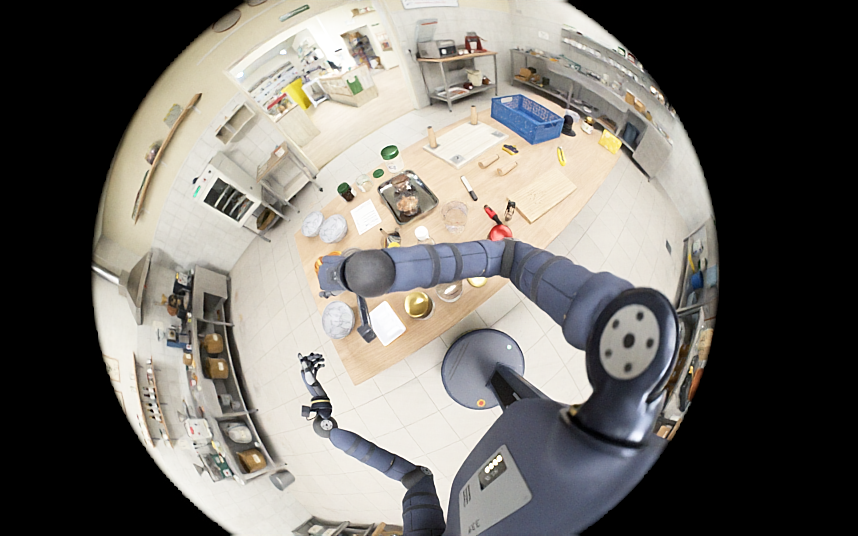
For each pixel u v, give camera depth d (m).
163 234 1.113
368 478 1.047
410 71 1.691
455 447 1.016
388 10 0.649
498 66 1.860
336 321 0.637
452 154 0.713
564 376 0.947
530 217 0.540
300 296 1.831
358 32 3.177
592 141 0.540
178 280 1.381
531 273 0.244
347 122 2.854
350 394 1.378
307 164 2.241
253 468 0.845
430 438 1.095
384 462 0.322
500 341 0.982
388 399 1.288
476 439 0.998
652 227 0.814
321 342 1.600
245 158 1.555
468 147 0.704
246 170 1.687
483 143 0.690
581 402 0.804
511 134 0.689
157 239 1.037
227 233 2.110
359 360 0.585
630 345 0.063
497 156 0.645
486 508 0.073
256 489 0.681
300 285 1.874
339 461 1.168
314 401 0.398
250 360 1.835
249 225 2.327
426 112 2.261
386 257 0.254
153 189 0.631
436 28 1.049
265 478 0.970
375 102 2.897
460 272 0.300
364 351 0.590
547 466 0.073
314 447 1.270
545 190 0.547
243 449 1.112
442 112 2.166
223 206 1.526
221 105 0.782
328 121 3.213
